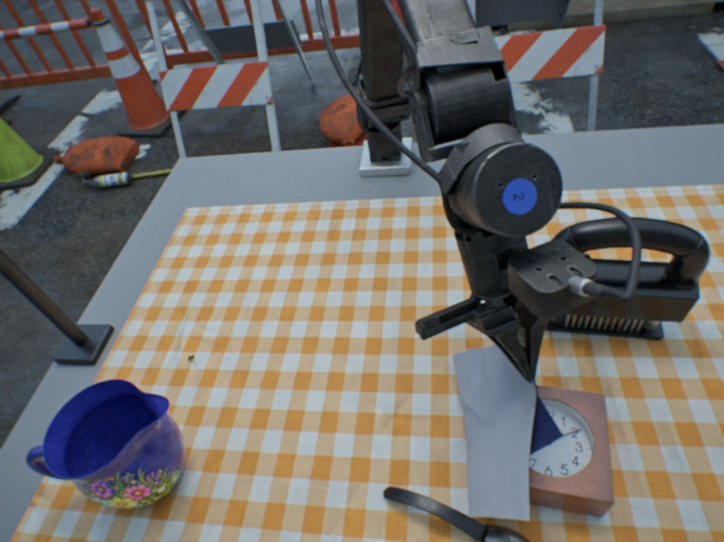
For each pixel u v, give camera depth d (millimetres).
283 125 2812
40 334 1936
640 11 3055
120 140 2770
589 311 505
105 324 653
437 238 688
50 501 502
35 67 4207
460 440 485
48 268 2222
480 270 386
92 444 480
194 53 3205
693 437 453
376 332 592
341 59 3332
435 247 677
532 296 316
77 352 625
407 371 548
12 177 2777
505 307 389
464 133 367
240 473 494
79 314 1983
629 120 2350
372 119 365
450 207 370
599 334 541
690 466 436
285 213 779
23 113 3532
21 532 484
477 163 312
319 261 692
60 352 630
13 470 534
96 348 625
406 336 581
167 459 445
